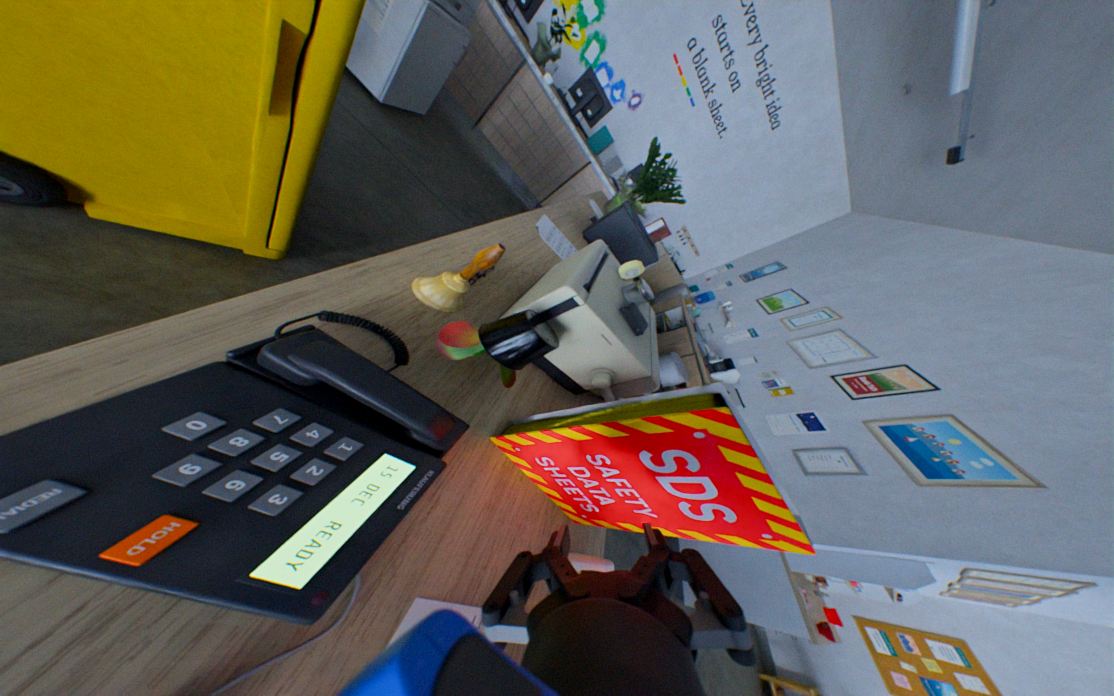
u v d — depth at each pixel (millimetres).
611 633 98
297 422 203
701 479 258
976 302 2542
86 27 443
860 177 4452
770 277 4797
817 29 3605
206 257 880
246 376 201
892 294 3120
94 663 136
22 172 593
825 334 3170
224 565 149
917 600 2313
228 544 153
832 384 2658
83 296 677
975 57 2369
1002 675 2260
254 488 171
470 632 72
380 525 198
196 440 168
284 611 152
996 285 2567
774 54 3833
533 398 479
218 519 156
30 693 124
